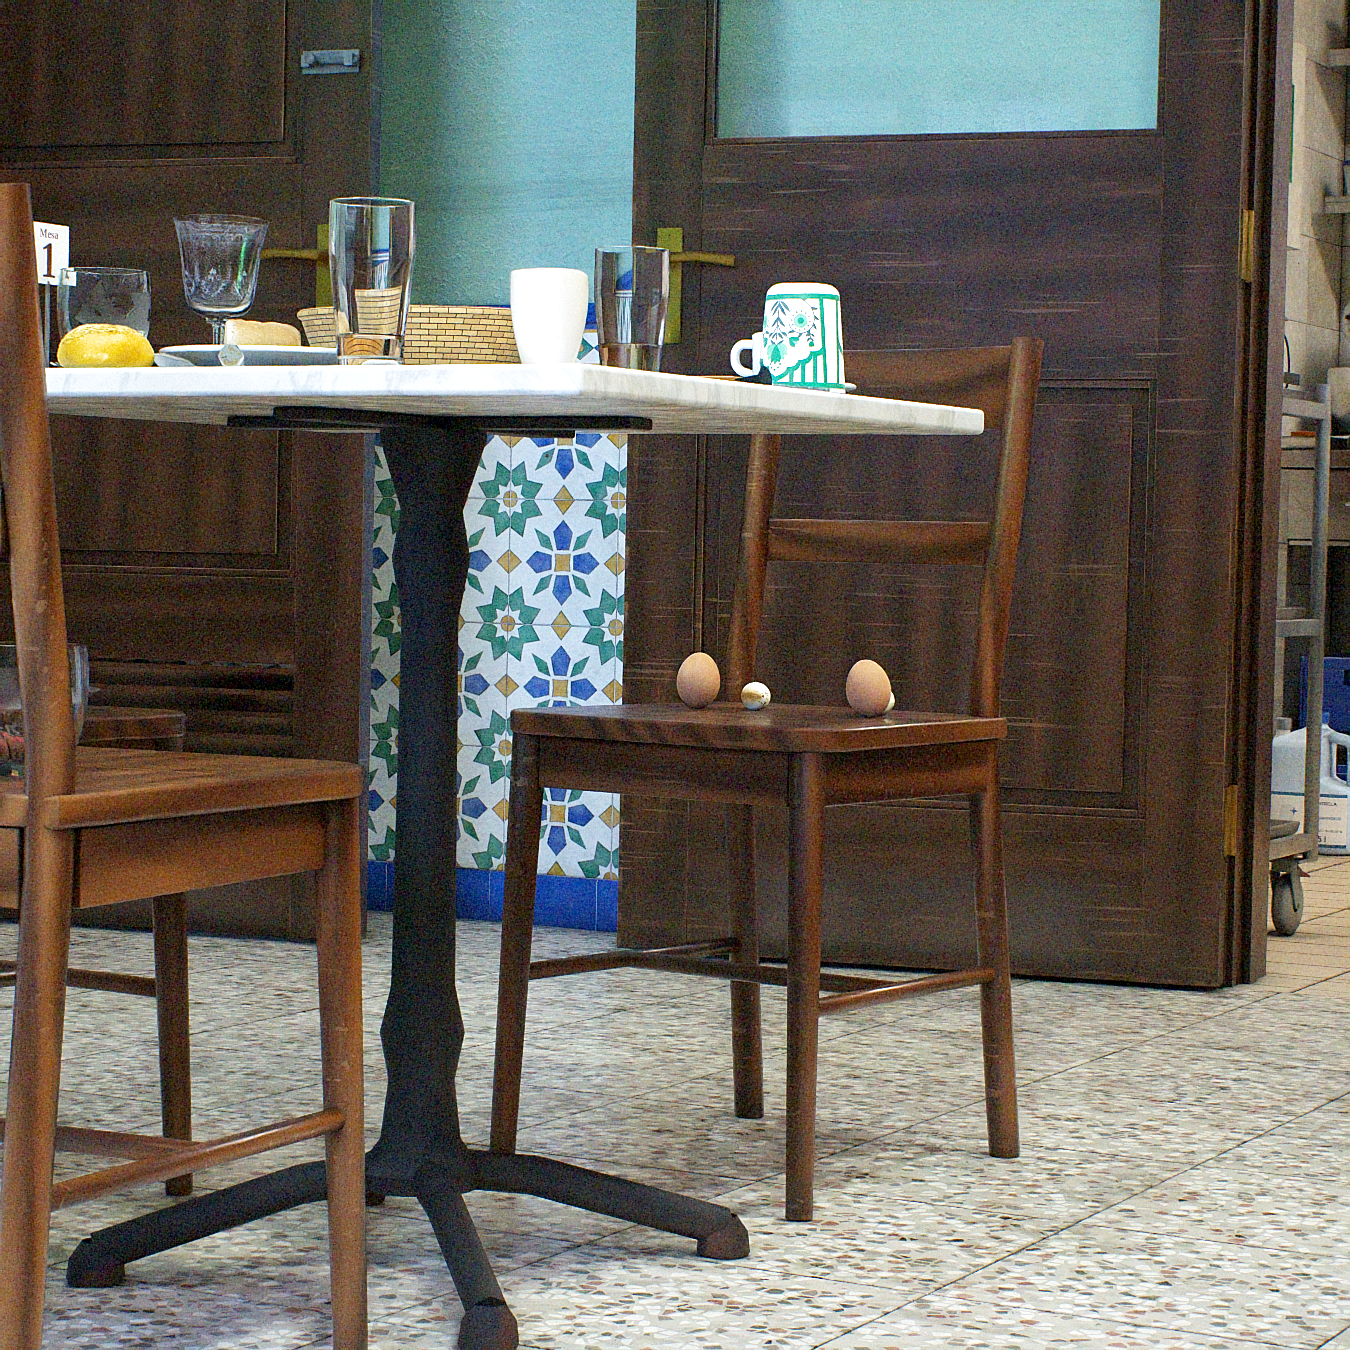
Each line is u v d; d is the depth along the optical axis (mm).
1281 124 4569
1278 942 5061
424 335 2595
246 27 4774
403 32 5166
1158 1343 2484
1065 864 4523
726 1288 2636
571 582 5039
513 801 3102
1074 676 4515
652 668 4716
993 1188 3070
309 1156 3155
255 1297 2570
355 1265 2330
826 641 4633
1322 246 7504
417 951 2649
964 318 4546
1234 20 4408
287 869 2261
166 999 2941
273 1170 3082
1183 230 4440
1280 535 7080
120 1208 2895
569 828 5052
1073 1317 2562
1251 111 4477
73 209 4873
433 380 2239
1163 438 4458
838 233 4602
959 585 4566
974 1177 3122
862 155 4587
